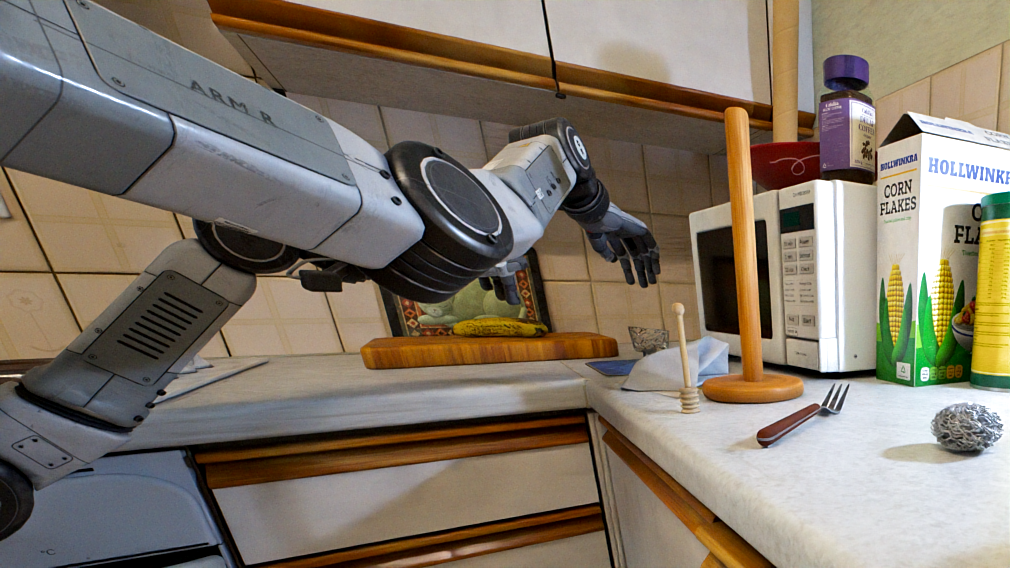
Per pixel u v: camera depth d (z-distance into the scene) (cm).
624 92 100.4
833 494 35.7
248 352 103.0
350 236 40.6
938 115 90.8
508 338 107.5
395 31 81.5
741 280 63.9
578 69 94.6
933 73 90.0
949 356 79.0
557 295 127.9
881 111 101.7
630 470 74.5
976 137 72.0
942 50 88.3
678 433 50.8
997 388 73.8
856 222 76.4
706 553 52.1
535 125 68.0
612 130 117.9
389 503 73.3
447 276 47.0
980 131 74.2
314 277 52.9
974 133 72.8
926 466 41.7
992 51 80.1
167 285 50.6
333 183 37.1
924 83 91.9
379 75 88.8
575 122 112.6
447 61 85.2
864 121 75.4
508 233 49.7
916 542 28.9
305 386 73.9
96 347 49.0
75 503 57.6
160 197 32.6
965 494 35.9
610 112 106.1
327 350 108.9
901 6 93.5
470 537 79.4
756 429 52.6
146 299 50.1
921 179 68.1
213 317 53.2
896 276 75.5
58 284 89.1
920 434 51.2
